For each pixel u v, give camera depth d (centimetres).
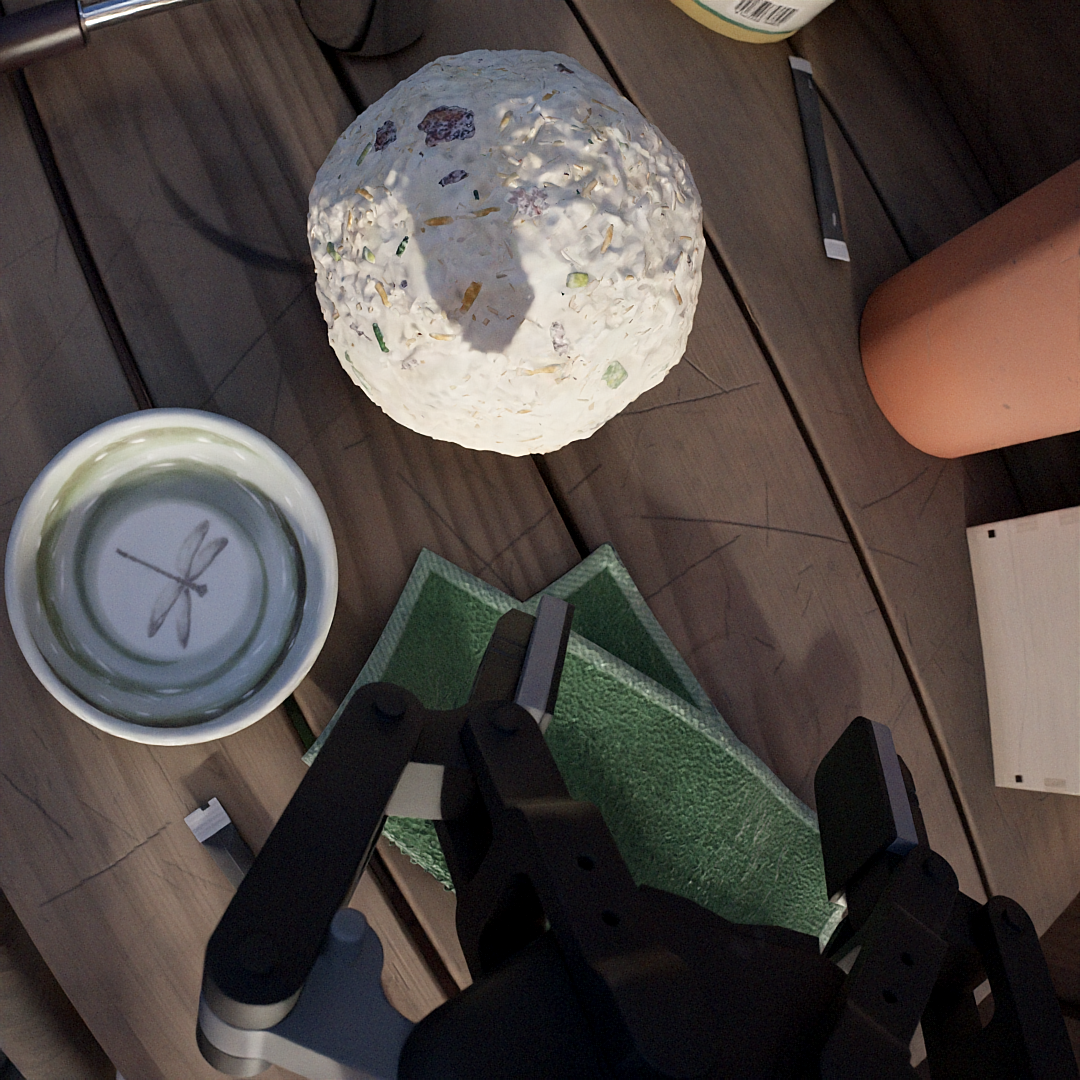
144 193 25.8
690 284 21.3
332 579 24.4
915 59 39.5
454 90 18.7
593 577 28.7
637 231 19.2
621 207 18.9
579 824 11.8
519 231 18.2
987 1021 80.6
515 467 29.2
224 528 25.0
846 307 35.1
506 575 28.7
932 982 11.3
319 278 21.6
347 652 26.7
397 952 26.1
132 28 26.0
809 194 35.2
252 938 9.1
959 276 28.3
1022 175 37.9
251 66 27.4
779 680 31.8
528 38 31.3
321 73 28.3
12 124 24.3
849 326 35.0
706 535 31.4
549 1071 9.2
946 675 34.8
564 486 29.7
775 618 32.0
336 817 11.1
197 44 26.8
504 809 12.2
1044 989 12.4
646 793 28.5
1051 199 24.2
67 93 25.1
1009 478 38.2
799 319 34.1
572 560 29.5
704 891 28.8
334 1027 9.4
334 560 24.5
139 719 22.6
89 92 25.3
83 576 23.4
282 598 25.1
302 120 27.9
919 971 11.4
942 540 35.5
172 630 24.2
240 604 24.9
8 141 24.3
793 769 31.7
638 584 30.2
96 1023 22.7
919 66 39.5
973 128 39.0
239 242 26.7
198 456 24.5
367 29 26.5
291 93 27.8
